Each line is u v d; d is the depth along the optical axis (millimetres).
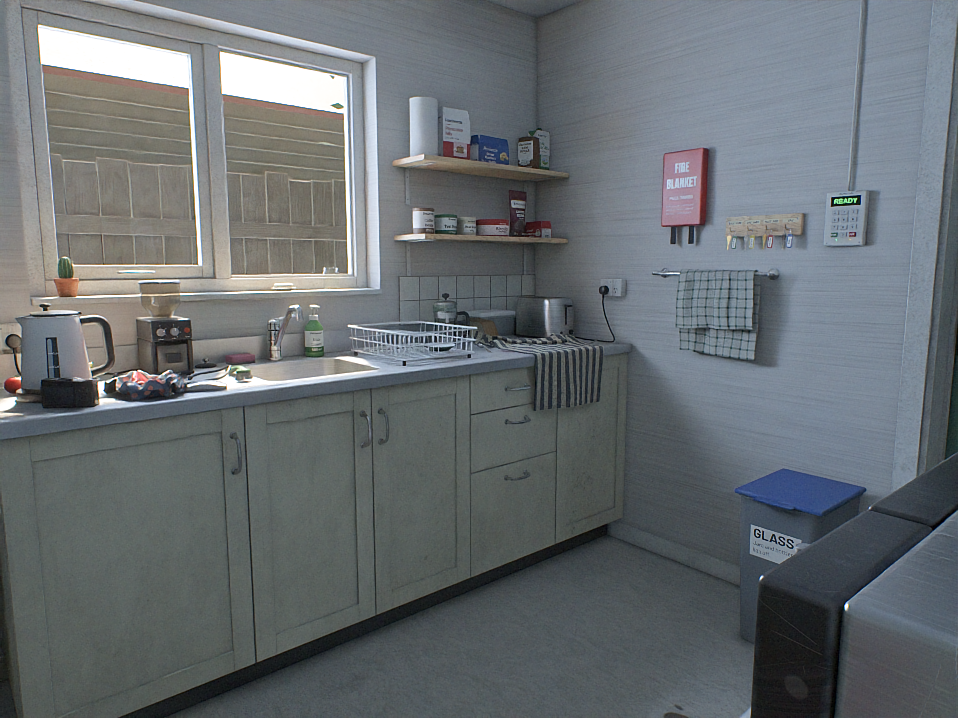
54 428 1487
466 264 2982
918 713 217
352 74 2634
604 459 2855
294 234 4067
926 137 1957
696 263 2586
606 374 2804
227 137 7558
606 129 2861
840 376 2213
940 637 212
